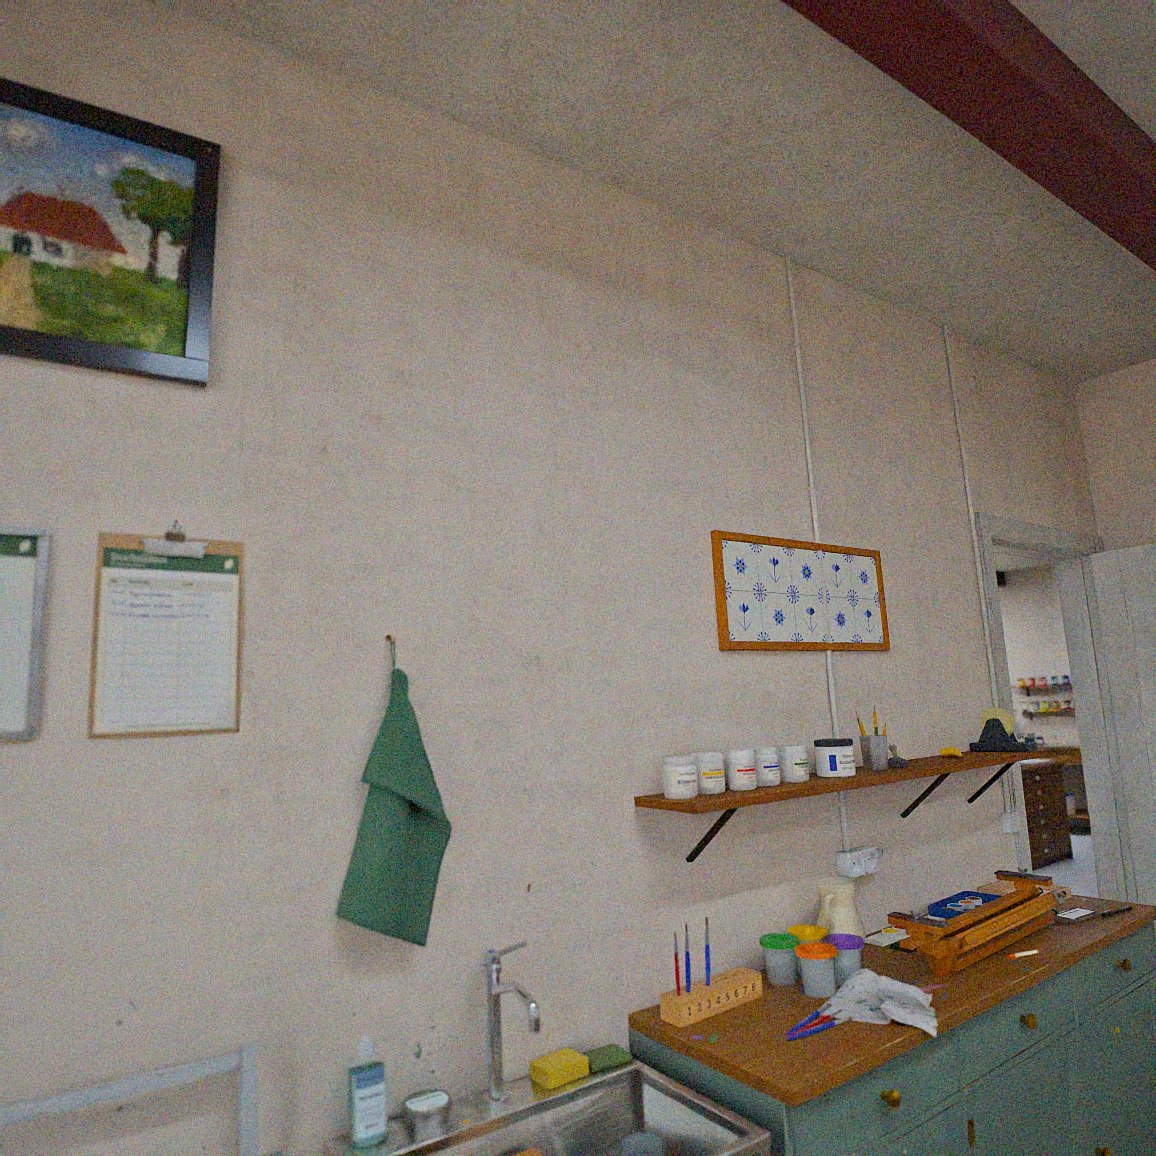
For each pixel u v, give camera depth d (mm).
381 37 1526
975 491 2811
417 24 1501
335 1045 1305
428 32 1521
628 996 1646
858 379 2502
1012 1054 1668
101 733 1188
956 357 2898
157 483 1295
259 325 1435
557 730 1655
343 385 1510
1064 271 2507
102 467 1251
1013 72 1458
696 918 1781
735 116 1786
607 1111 1444
